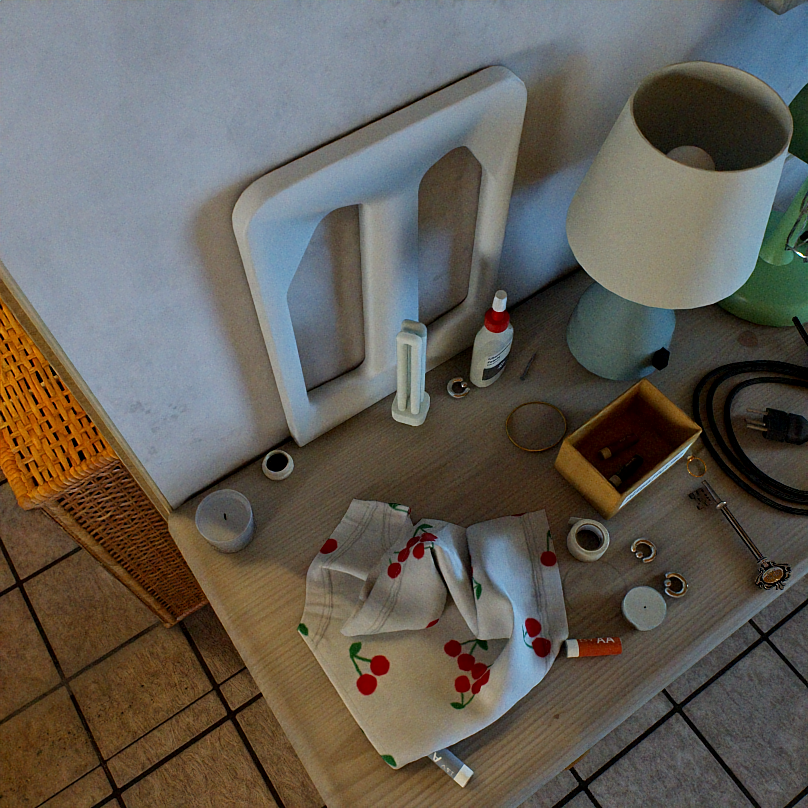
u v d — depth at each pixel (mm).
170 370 620
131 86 420
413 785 655
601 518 765
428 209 662
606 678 695
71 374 558
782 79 872
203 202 510
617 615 721
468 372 845
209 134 473
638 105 656
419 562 705
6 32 363
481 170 665
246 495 778
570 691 690
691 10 670
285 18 444
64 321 517
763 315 859
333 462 795
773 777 1269
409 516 758
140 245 506
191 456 735
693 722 1309
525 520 762
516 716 680
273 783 1268
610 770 1275
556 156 718
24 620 1393
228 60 442
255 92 469
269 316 603
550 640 703
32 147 413
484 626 695
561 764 667
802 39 829
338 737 672
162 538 1127
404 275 672
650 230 619
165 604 1305
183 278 552
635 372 822
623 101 715
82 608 1403
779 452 798
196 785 1267
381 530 755
